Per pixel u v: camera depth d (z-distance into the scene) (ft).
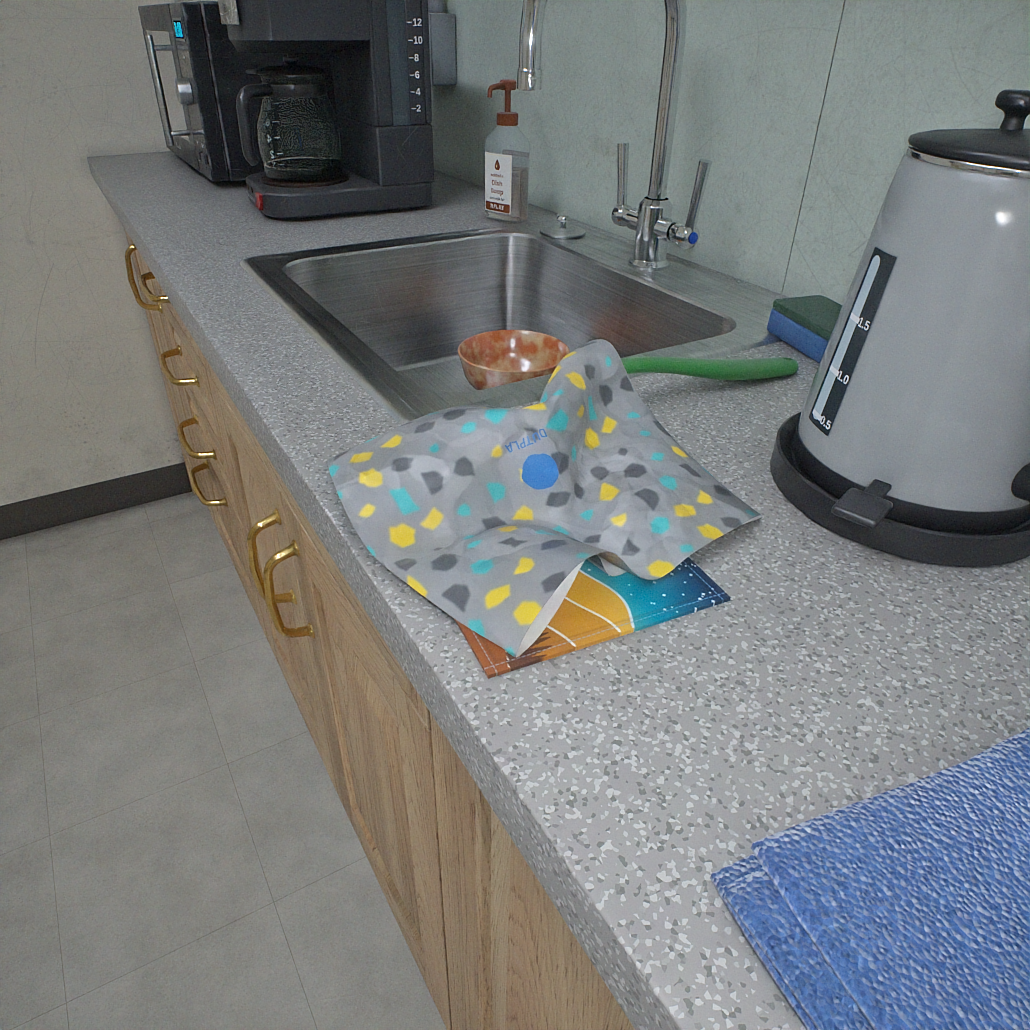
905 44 2.188
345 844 4.091
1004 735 1.078
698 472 1.570
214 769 4.479
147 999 3.405
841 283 2.610
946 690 1.152
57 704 4.867
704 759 1.037
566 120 3.676
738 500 1.549
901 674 1.179
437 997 2.876
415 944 2.976
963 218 1.199
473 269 3.521
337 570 2.232
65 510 6.533
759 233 2.858
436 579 1.298
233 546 5.173
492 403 1.950
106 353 6.079
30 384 5.895
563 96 3.643
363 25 3.349
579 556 1.228
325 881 3.911
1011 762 0.983
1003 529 1.440
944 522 1.405
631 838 0.934
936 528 1.416
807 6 2.422
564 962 1.434
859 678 1.171
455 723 1.149
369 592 1.399
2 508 6.244
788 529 1.514
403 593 1.324
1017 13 1.917
